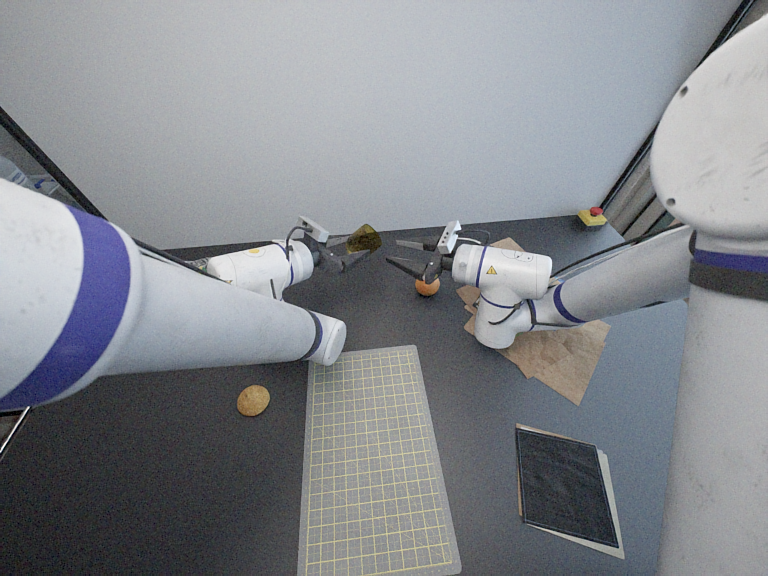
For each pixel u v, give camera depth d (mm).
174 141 791
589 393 716
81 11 584
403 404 704
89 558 539
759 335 184
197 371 770
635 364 762
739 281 190
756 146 169
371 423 678
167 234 1026
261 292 580
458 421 680
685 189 208
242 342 317
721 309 203
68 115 718
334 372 759
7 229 131
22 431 682
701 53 765
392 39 672
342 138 834
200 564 531
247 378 755
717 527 213
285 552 540
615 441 648
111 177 849
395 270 991
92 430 681
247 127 784
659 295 427
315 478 611
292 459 636
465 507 578
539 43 709
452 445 648
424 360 779
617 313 525
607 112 860
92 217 186
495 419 681
